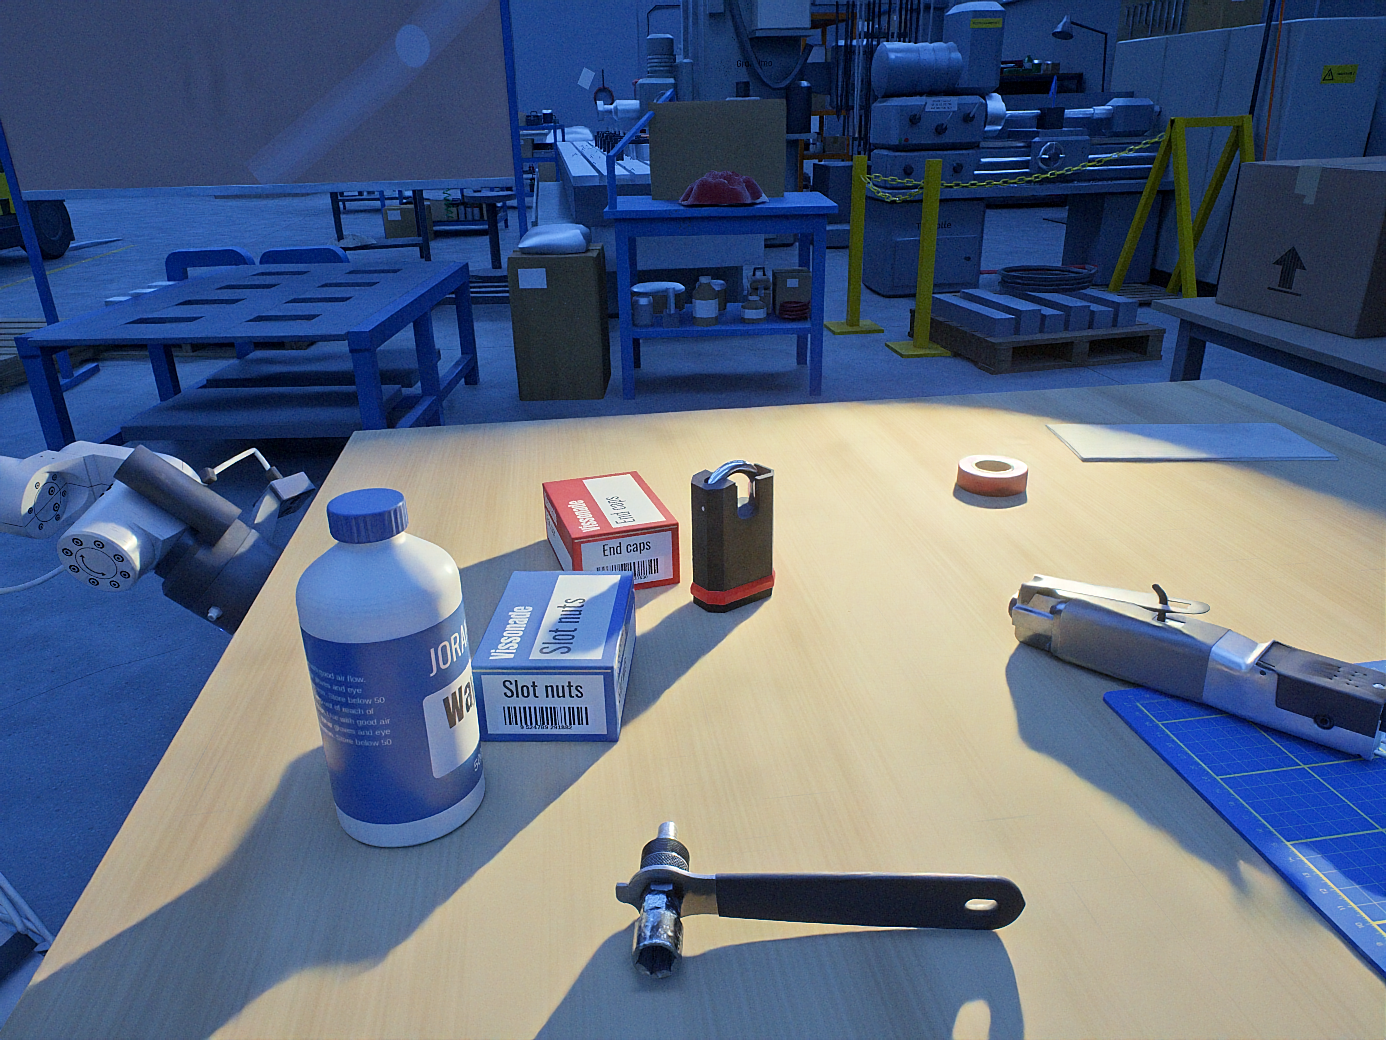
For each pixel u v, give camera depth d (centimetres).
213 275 423.7
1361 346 158.6
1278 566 74.6
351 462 101.7
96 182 444.8
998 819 49.1
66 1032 39.0
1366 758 51.5
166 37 427.3
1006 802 50.3
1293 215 173.2
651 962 40.5
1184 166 547.2
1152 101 652.3
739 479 94.5
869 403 117.5
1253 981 39.9
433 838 48.3
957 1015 38.7
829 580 74.1
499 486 94.2
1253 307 184.3
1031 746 54.6
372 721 45.0
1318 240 168.5
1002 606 69.7
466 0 437.0
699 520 67.7
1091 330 472.7
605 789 51.9
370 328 312.9
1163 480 91.8
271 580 76.2
